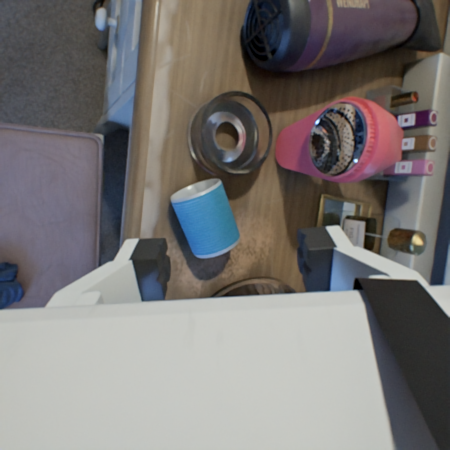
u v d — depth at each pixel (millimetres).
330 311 65
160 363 57
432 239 432
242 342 60
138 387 54
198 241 281
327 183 399
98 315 70
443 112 414
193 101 306
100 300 89
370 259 94
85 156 541
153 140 291
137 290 110
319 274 108
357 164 252
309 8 265
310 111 374
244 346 59
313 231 114
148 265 107
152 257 107
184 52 297
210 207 271
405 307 62
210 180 304
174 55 292
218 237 278
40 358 61
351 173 261
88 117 953
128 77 431
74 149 531
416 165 372
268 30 312
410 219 421
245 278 355
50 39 888
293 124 329
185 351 59
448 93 415
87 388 54
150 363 58
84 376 56
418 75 424
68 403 52
